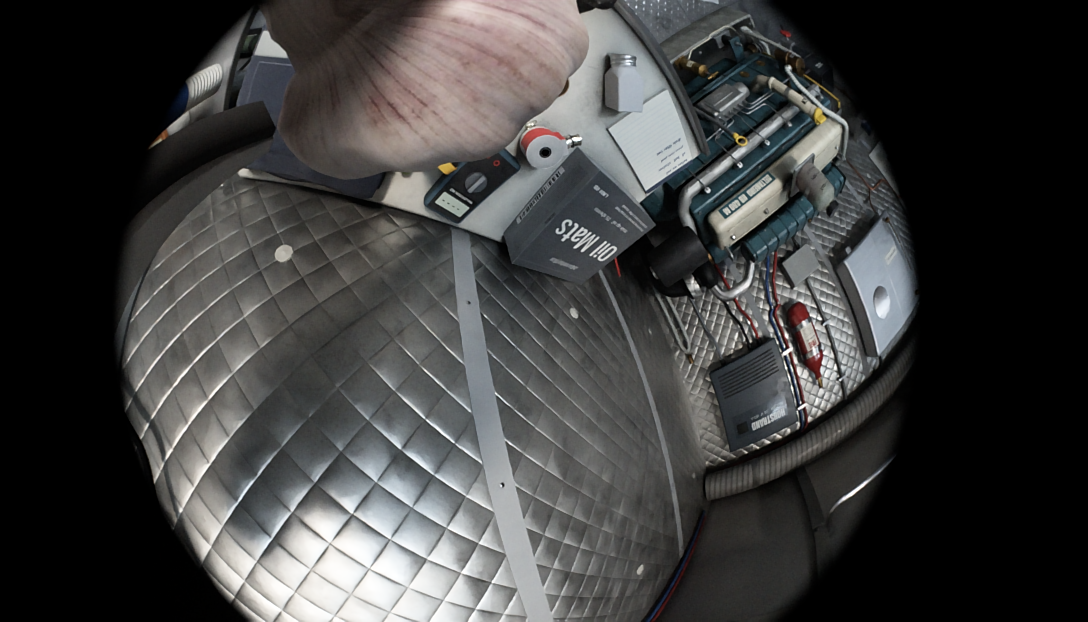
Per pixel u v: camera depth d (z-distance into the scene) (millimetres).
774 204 457
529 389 392
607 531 319
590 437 425
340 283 266
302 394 178
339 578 86
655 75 204
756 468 528
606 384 550
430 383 291
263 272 187
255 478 92
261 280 182
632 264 1422
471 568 178
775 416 557
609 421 488
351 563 108
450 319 362
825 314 435
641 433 553
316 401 187
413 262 366
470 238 492
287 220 233
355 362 239
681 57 421
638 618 184
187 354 71
